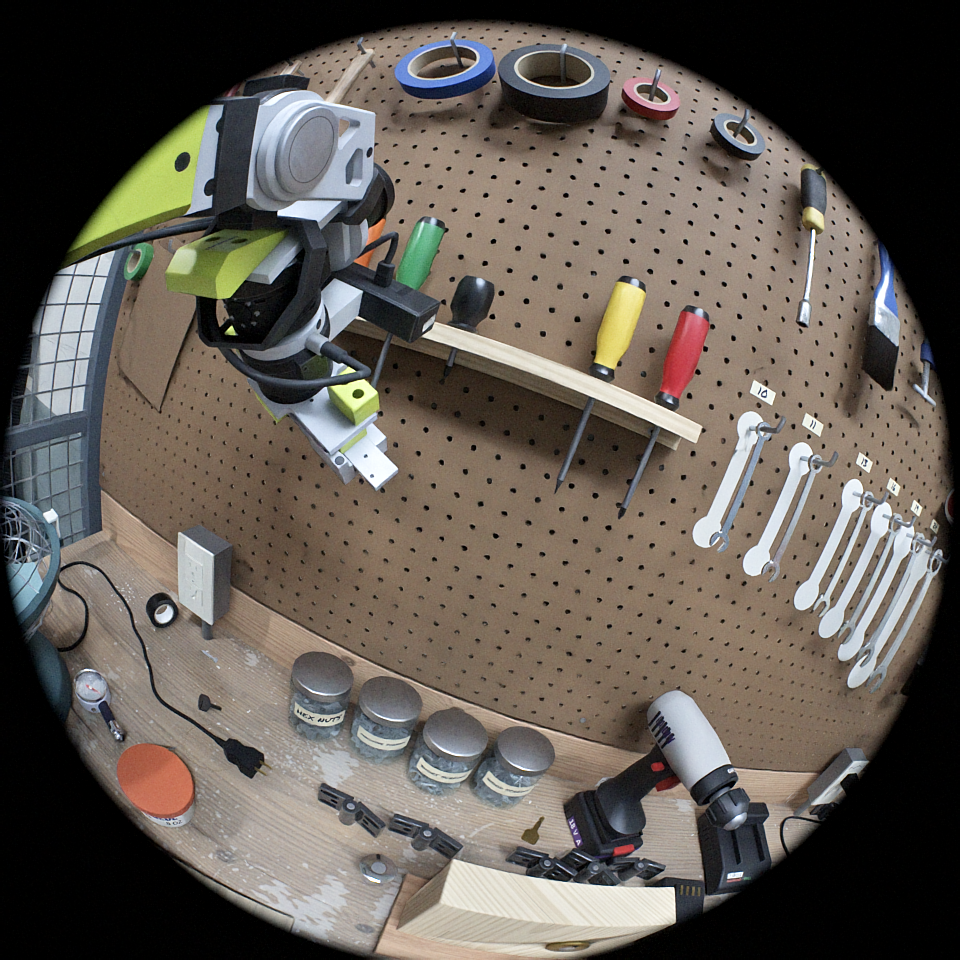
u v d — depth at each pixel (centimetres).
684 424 32.9
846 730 42.1
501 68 26.1
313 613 51.8
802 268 31.0
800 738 44.0
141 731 32.9
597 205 34.4
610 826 37.8
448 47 27.0
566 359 39.2
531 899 19.7
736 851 34.3
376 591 49.0
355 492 46.4
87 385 50.3
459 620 47.9
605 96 27.1
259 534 50.5
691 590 42.2
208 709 41.5
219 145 7.8
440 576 47.0
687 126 29.0
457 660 49.4
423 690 52.1
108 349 51.1
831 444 35.1
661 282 35.4
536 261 37.2
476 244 37.7
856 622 38.5
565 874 33.4
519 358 34.2
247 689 48.8
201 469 50.2
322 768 42.4
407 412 43.2
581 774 51.8
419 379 42.2
